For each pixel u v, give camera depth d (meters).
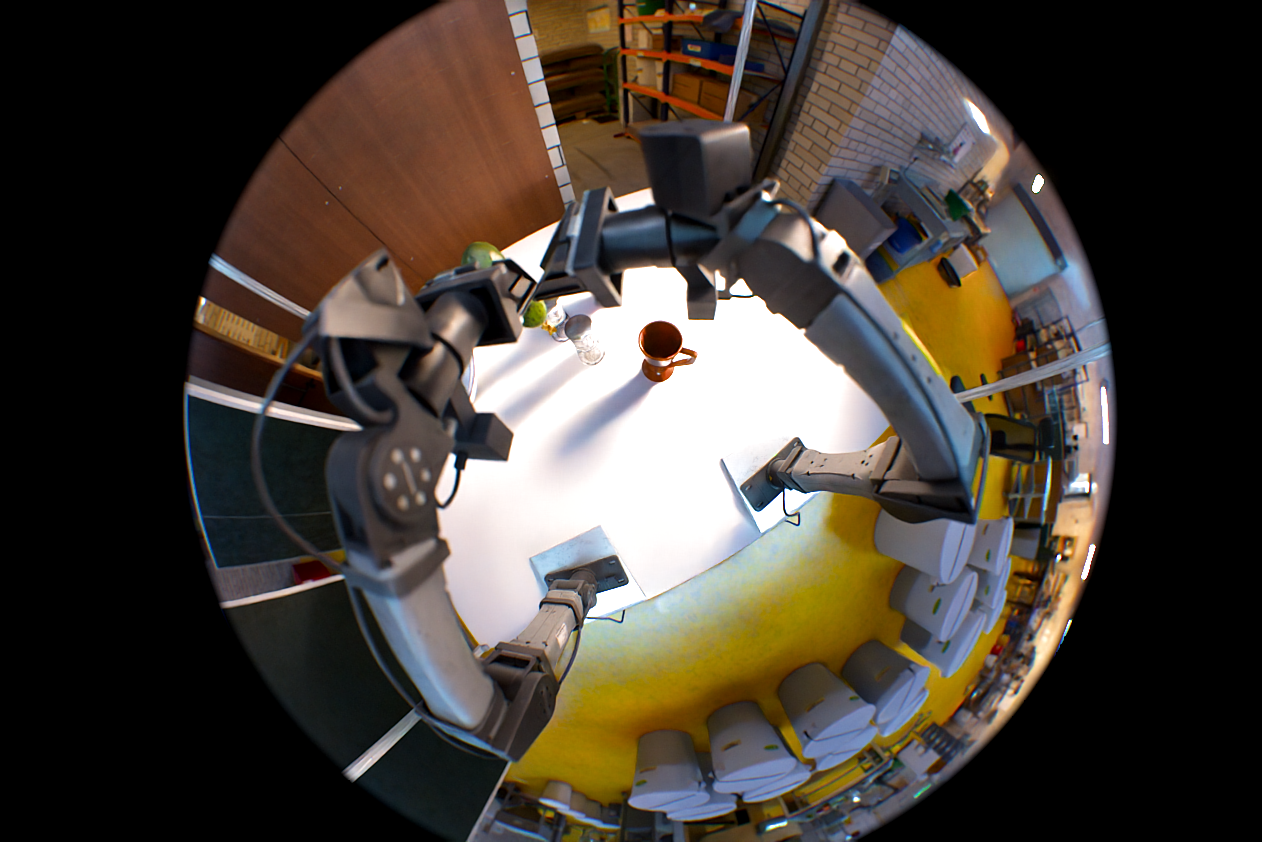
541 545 0.540
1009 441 0.632
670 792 0.462
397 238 0.464
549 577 0.510
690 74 0.829
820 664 1.156
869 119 0.441
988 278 1.951
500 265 0.175
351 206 0.238
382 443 0.088
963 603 0.599
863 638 1.195
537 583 0.525
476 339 0.188
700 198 0.126
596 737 1.078
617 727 1.110
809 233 0.102
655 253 0.183
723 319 0.618
